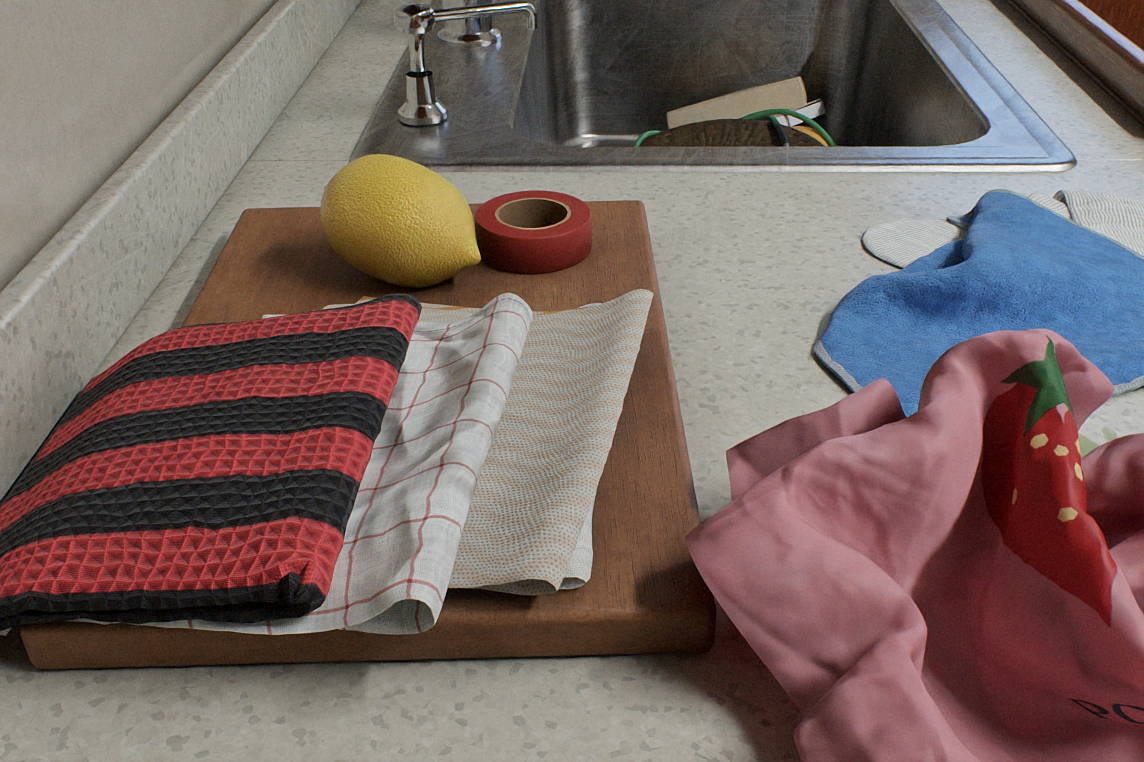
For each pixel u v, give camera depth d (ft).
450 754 1.107
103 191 1.777
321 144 2.474
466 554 1.204
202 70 2.269
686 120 3.731
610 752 1.106
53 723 1.145
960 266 1.730
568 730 1.129
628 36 3.857
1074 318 1.767
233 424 1.331
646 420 1.464
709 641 1.198
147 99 2.002
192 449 1.297
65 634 1.170
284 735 1.129
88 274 1.667
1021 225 1.935
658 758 1.100
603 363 1.457
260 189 2.272
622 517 1.302
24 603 1.141
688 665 1.199
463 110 2.621
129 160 1.884
